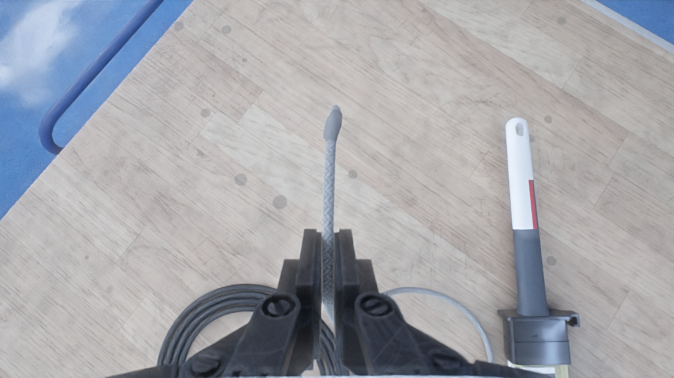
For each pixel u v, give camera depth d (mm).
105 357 292
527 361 267
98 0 1378
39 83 1321
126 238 309
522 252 280
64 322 298
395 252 301
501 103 323
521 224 282
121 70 1322
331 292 135
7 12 1379
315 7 345
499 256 299
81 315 299
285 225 308
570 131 316
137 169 320
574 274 294
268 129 324
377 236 304
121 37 779
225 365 79
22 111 1303
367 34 338
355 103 326
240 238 307
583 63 327
